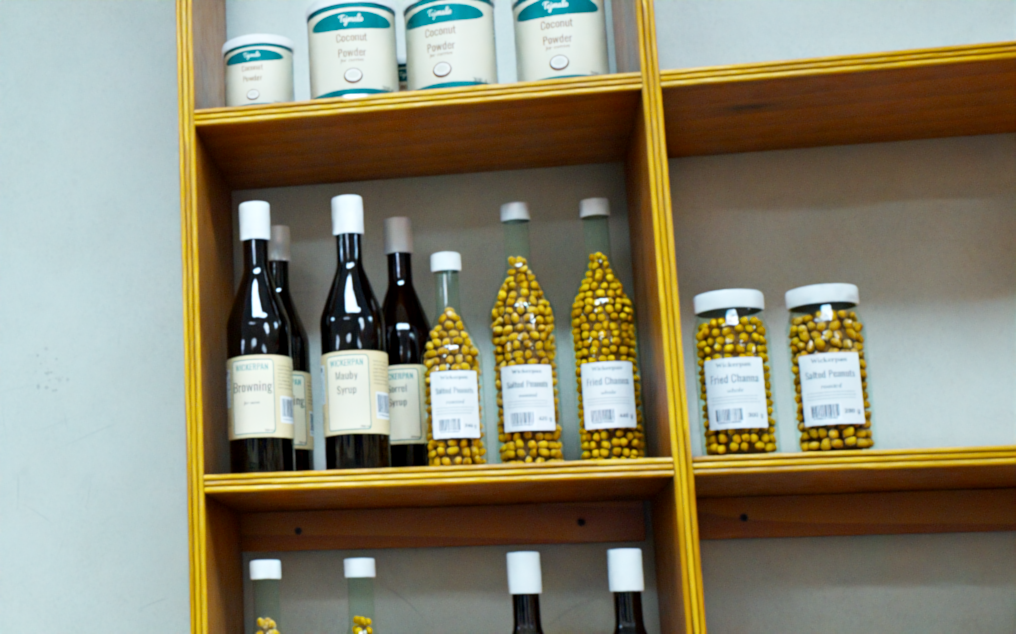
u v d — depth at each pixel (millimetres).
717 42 2074
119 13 2260
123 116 2230
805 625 1925
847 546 1931
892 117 1911
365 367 1844
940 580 1903
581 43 1860
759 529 1938
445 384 1841
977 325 1945
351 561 1828
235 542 2029
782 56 2053
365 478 1788
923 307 1962
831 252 1997
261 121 1894
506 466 1758
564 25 1864
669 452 1748
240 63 1944
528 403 1865
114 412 2155
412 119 1893
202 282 1898
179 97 1917
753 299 1765
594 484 1787
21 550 2148
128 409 2152
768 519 1938
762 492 1906
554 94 1823
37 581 2136
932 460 1669
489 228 2093
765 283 2007
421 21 1900
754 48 2063
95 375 2171
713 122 1920
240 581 2051
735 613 1944
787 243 2010
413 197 2122
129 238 2196
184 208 1891
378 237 2122
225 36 2202
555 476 1746
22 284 2217
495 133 1949
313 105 1883
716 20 2080
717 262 2024
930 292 1964
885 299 1973
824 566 1933
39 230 2226
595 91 1813
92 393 2167
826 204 2009
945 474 1735
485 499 1944
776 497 1941
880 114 1899
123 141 2224
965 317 1950
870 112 1892
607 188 2070
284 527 2060
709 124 1927
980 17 2010
